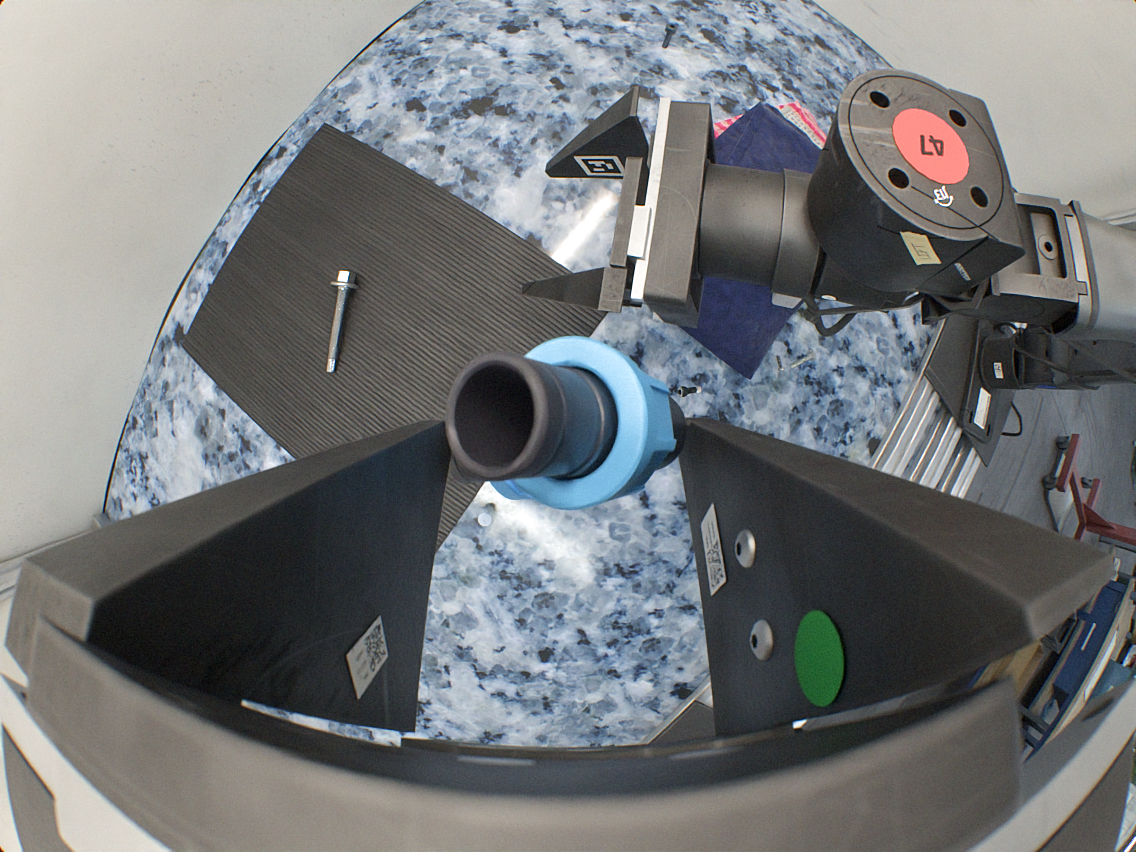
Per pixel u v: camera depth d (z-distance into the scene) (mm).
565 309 388
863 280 135
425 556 90
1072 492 1290
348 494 58
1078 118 160
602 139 198
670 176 167
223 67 218
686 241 168
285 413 382
